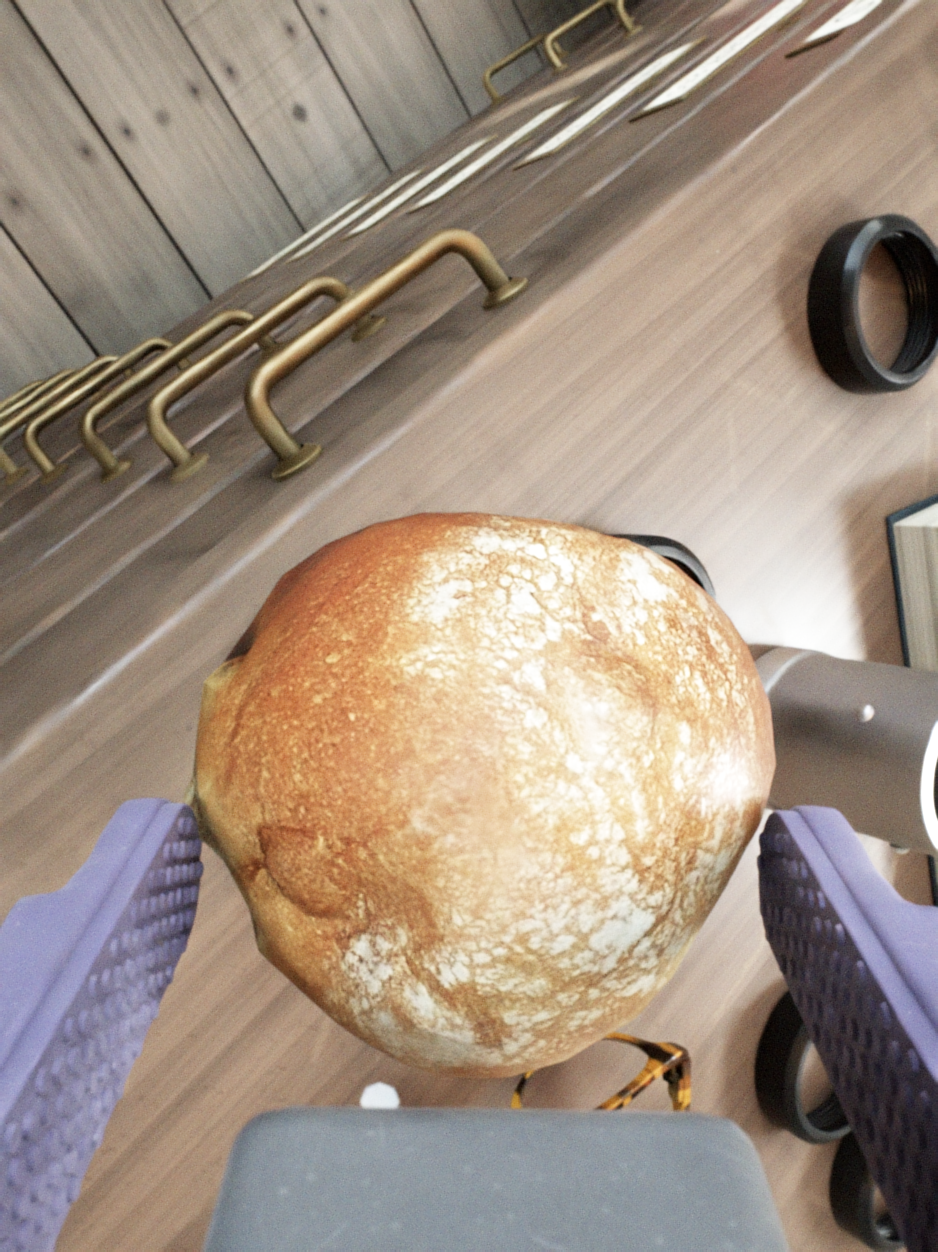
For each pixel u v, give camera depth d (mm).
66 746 255
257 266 1205
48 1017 125
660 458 351
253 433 457
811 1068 427
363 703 162
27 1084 115
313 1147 62
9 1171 110
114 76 1102
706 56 649
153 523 420
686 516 360
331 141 1240
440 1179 60
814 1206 437
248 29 1174
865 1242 435
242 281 1055
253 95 1184
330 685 166
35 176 1070
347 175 1255
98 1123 137
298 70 1210
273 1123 64
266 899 179
